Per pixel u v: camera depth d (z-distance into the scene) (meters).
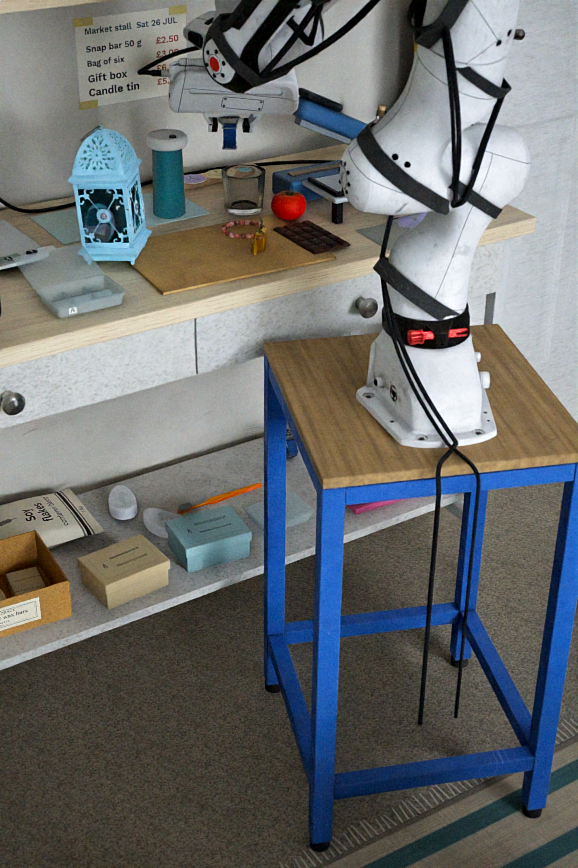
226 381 2.689
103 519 2.483
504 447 1.748
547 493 2.918
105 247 2.005
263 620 2.517
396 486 1.705
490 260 2.230
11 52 2.139
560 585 1.849
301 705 2.112
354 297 2.097
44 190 2.278
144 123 2.328
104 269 2.014
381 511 2.518
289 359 1.963
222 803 2.110
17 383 1.824
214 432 2.731
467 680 2.374
